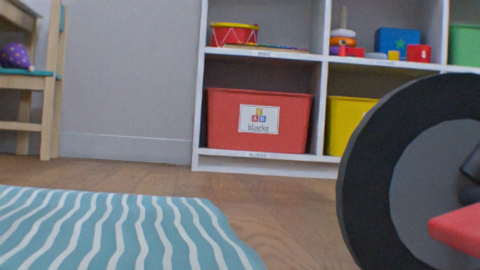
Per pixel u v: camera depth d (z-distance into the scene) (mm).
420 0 3149
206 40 3151
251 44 2832
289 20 3164
